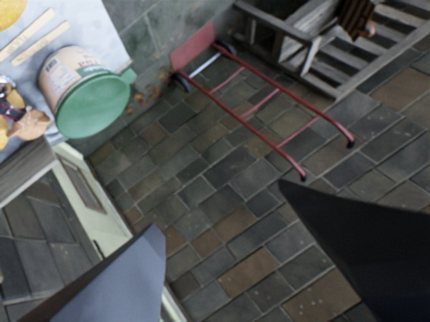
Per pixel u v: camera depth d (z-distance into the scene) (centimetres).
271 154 201.9
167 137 241.4
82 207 164.3
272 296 169.3
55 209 121.1
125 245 12.5
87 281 10.3
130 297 10.9
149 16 181.6
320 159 188.5
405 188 165.1
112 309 10.1
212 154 218.8
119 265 11.2
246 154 209.2
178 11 191.5
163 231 210.3
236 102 228.4
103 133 252.5
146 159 240.5
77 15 50.5
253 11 204.0
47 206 116.3
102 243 147.0
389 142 177.2
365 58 203.6
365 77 191.0
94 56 53.8
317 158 189.4
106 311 9.9
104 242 150.8
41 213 107.1
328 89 196.1
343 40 207.8
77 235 121.1
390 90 189.5
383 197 167.4
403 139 174.9
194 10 198.7
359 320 150.8
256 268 178.0
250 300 173.0
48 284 79.0
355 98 194.9
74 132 53.1
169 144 237.0
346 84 194.0
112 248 155.1
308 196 8.3
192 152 226.2
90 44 56.7
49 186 133.8
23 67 52.6
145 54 205.6
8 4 36.0
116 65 64.8
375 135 181.5
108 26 55.7
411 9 205.0
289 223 180.9
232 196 201.0
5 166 67.7
